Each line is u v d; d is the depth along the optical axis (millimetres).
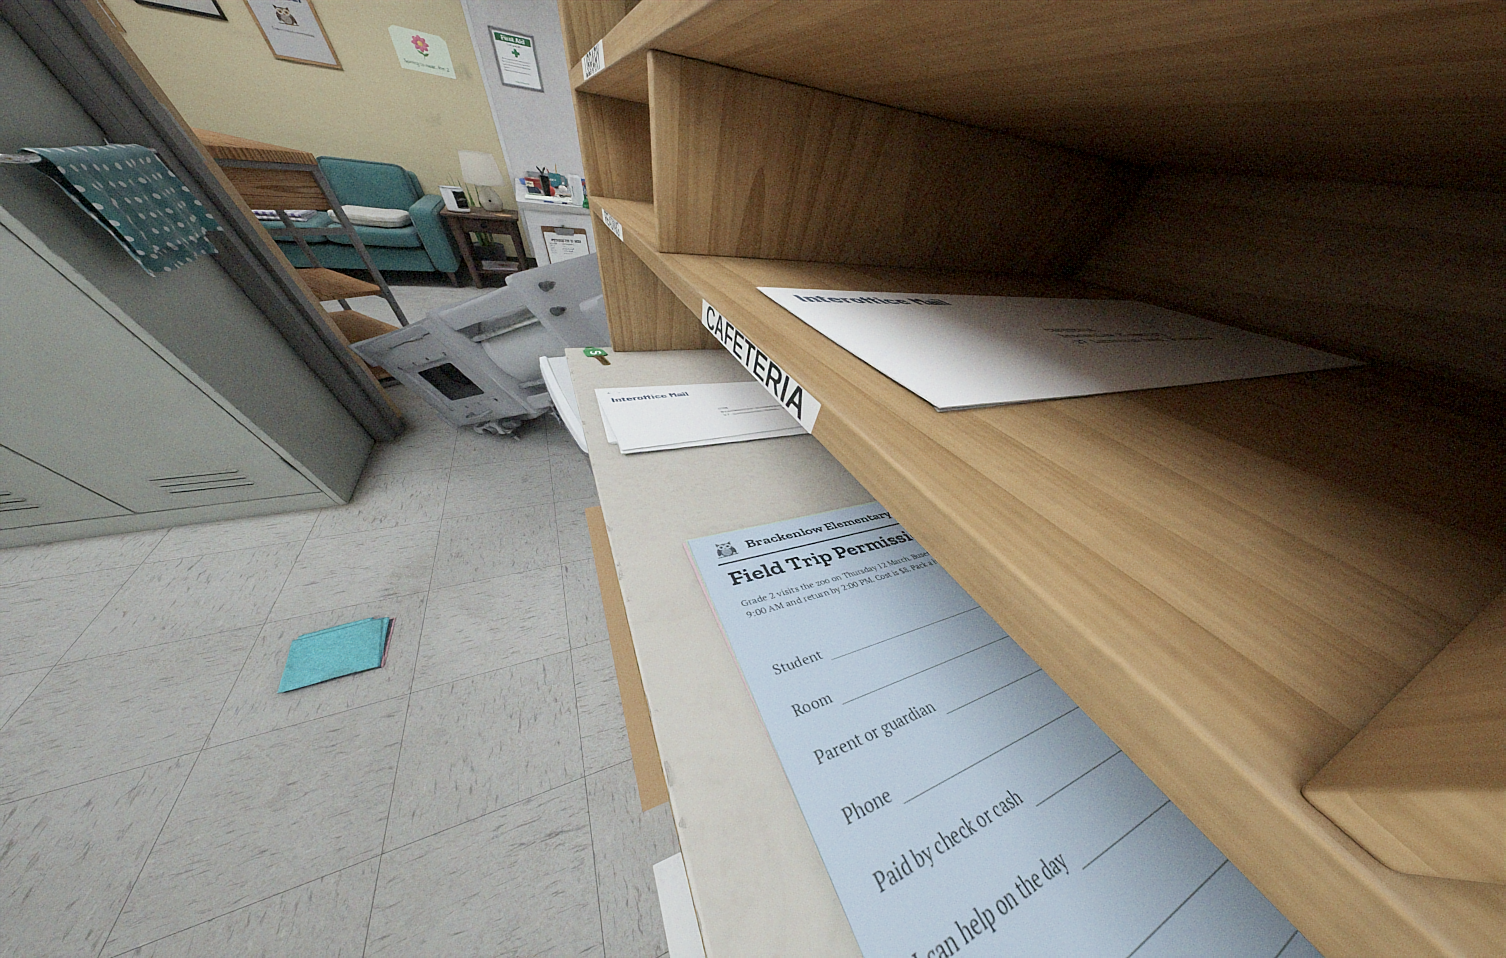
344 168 2634
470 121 2824
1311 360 169
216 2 2164
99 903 595
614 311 430
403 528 1196
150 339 785
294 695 831
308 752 761
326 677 850
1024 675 203
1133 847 152
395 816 707
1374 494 82
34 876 608
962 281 227
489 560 1144
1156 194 249
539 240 2322
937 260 245
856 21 87
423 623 980
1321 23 61
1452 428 123
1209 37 70
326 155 2724
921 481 66
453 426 1555
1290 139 129
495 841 697
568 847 702
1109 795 165
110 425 875
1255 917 141
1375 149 126
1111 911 138
